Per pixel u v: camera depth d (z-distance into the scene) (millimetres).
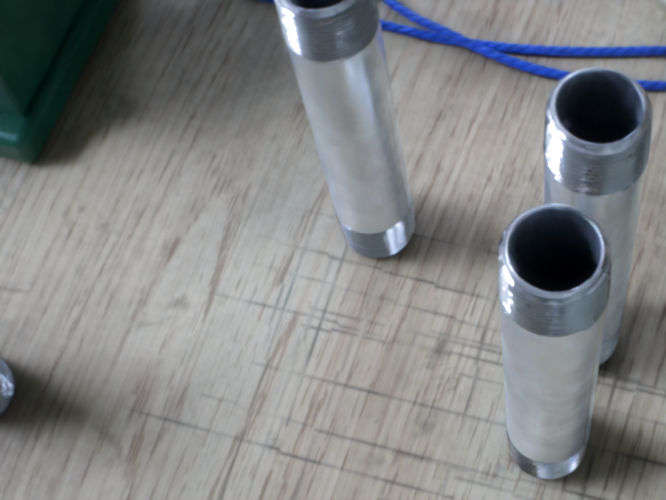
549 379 315
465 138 449
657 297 422
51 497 411
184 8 479
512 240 280
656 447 404
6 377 417
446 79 459
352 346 423
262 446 413
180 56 471
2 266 443
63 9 448
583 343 298
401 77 460
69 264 442
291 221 441
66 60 455
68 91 462
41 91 449
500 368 417
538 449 371
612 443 405
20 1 417
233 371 423
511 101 453
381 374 419
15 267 443
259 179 448
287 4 305
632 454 404
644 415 408
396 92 458
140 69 470
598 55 456
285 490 407
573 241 292
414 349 421
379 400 416
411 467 407
